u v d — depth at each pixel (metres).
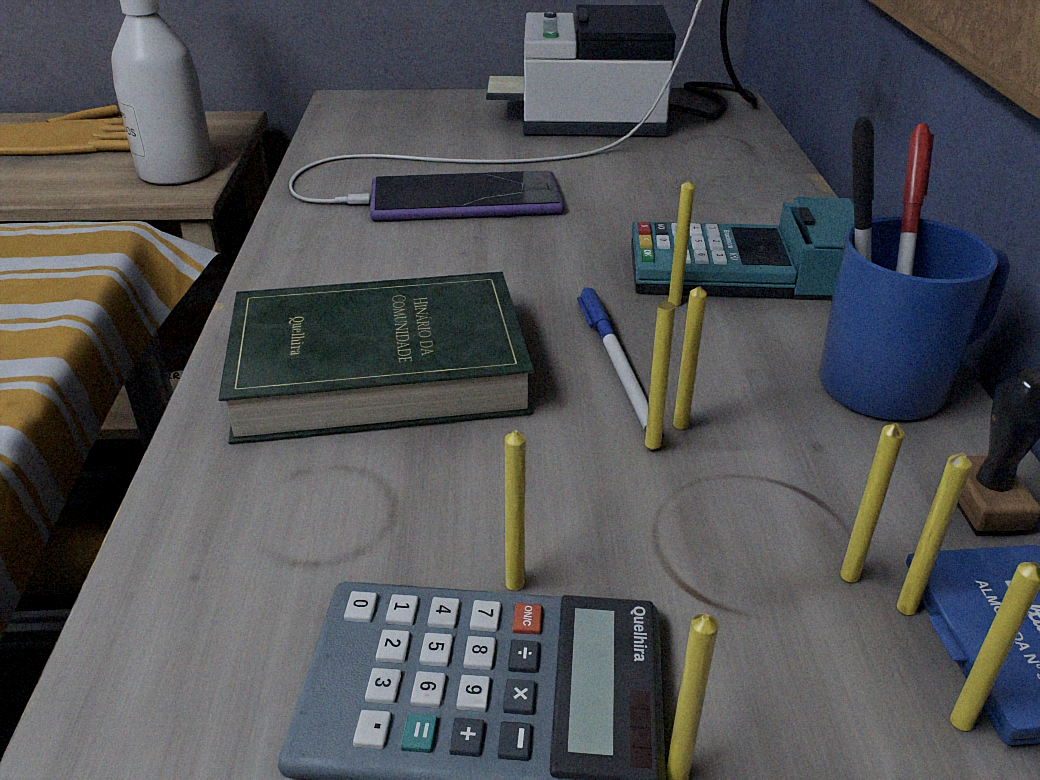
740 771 0.358
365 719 0.360
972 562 0.428
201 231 0.977
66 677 0.393
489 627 0.398
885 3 0.721
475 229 0.748
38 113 1.177
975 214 0.626
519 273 0.687
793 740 0.370
